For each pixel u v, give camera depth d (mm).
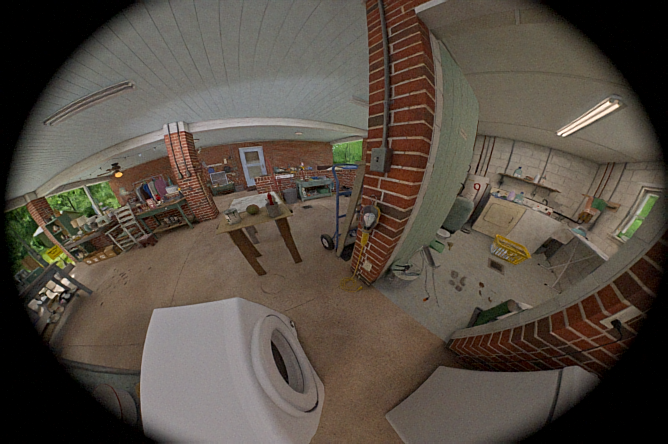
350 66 583
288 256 1344
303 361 296
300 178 3031
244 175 4544
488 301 579
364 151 4068
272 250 1421
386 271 1067
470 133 547
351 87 1007
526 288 479
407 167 407
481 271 934
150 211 1044
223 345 137
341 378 267
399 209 508
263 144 4241
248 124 1747
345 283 1035
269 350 201
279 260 1274
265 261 1238
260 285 939
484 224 1586
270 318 382
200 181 1698
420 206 625
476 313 522
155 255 898
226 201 3285
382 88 295
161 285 569
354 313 747
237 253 1303
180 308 186
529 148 732
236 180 4395
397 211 517
